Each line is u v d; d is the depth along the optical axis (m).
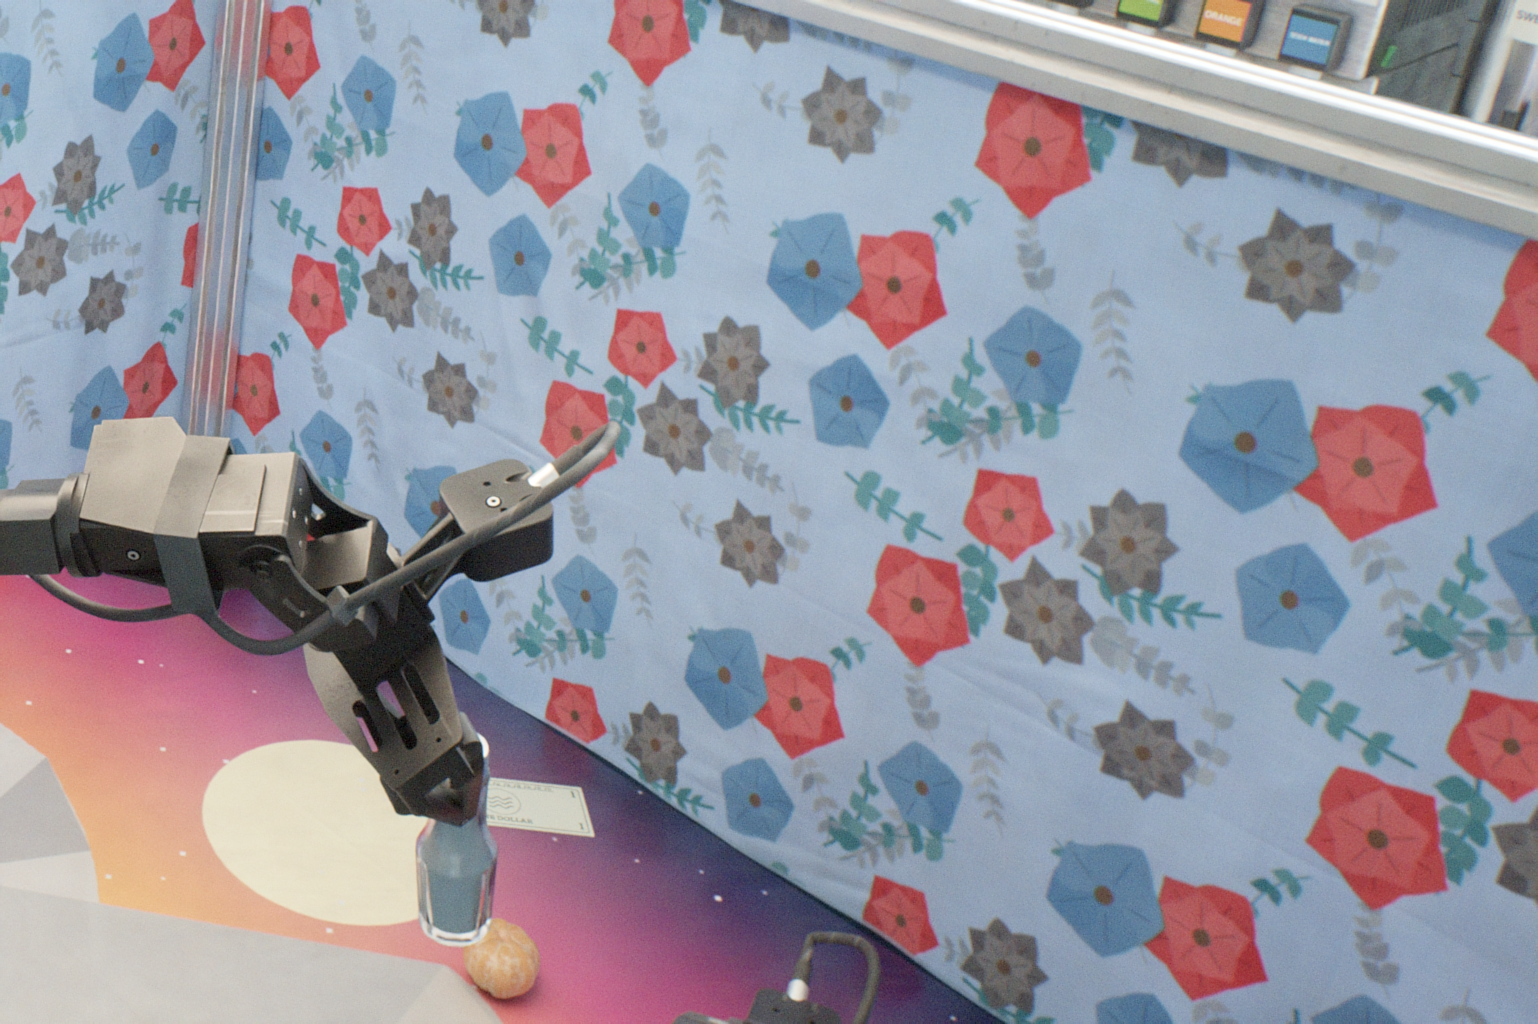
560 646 1.806
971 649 1.489
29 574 0.959
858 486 1.534
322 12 1.890
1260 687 1.326
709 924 1.601
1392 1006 1.299
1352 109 1.177
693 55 1.575
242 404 2.094
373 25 1.838
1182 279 1.313
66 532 0.943
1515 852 1.223
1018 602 1.451
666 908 1.615
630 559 1.727
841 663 1.576
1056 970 1.481
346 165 1.900
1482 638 1.215
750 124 1.549
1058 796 1.449
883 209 1.474
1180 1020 1.410
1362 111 1.173
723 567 1.651
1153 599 1.367
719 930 1.595
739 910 1.618
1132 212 1.332
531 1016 1.494
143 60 1.910
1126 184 1.331
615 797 1.743
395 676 0.961
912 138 1.445
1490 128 1.162
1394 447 1.234
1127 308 1.347
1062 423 1.398
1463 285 1.187
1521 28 2.804
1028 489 1.428
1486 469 1.195
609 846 1.682
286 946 1.546
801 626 1.598
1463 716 1.232
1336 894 1.314
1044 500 1.420
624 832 1.700
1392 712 1.263
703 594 1.672
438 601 1.922
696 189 1.599
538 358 1.760
